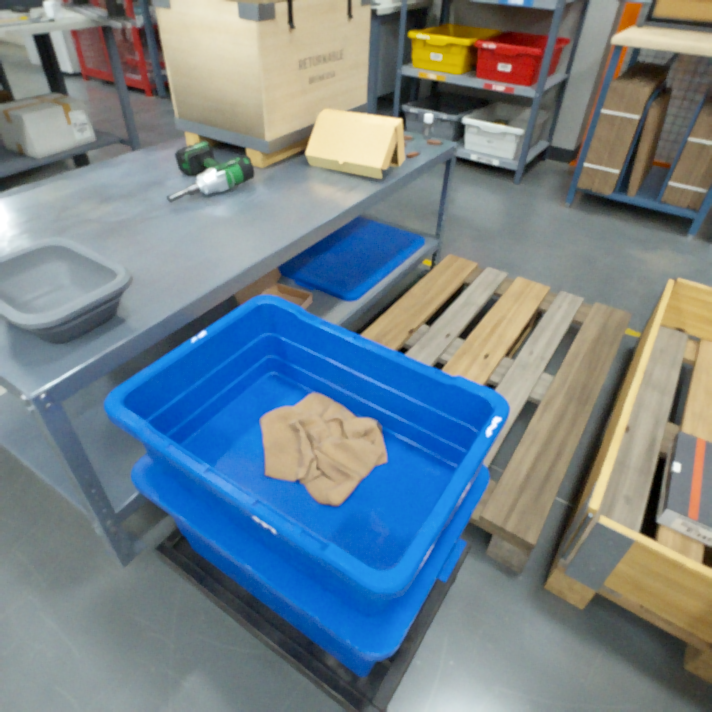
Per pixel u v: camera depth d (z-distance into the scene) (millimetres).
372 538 896
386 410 1069
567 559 1194
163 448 800
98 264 1070
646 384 1675
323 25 1702
